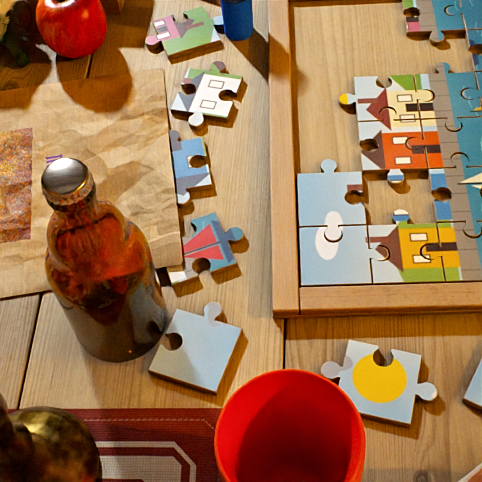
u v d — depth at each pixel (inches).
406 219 26.97
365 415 23.53
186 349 24.99
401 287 25.43
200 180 28.69
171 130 30.11
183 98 30.99
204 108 30.63
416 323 25.28
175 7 34.35
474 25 31.96
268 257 26.99
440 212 27.04
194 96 31.01
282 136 29.24
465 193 27.42
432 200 27.63
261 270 26.72
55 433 23.11
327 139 29.44
